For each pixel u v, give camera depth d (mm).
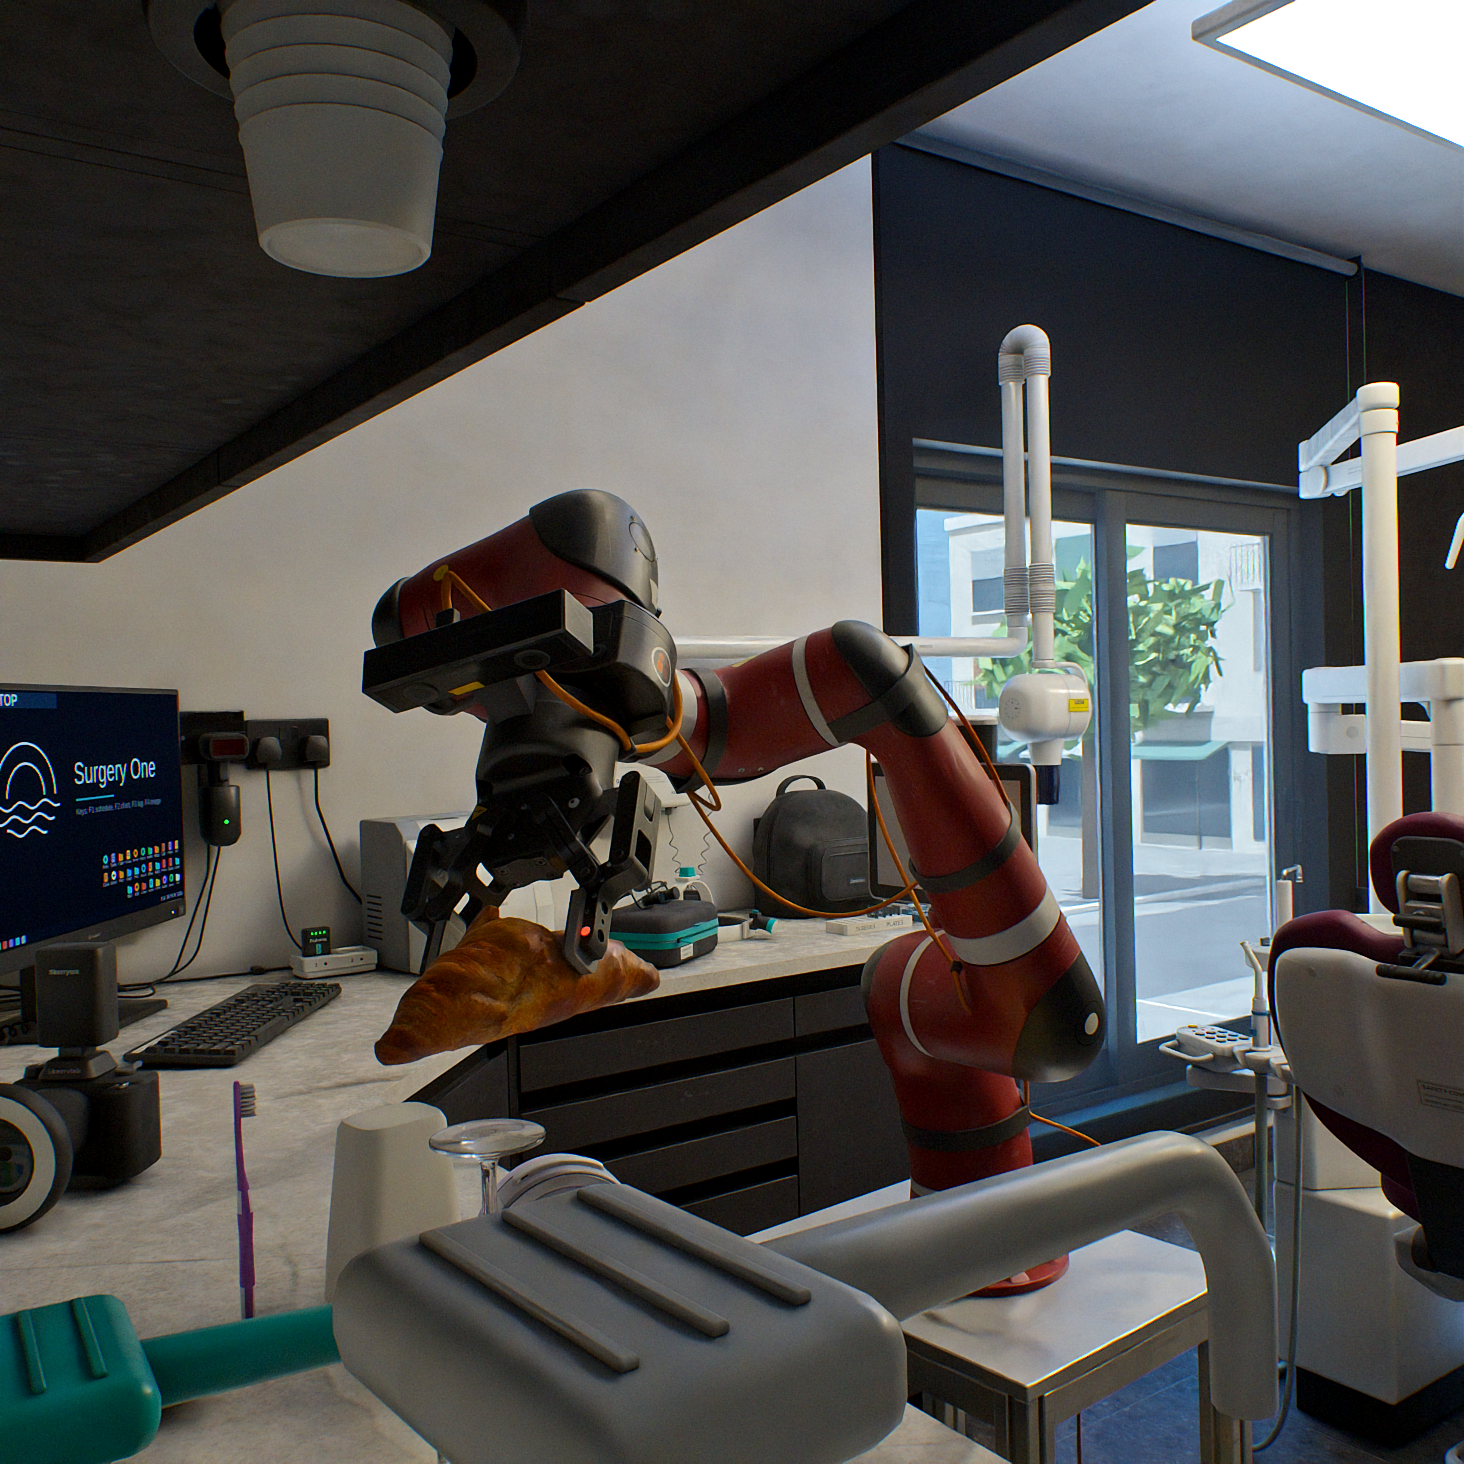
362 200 366
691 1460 102
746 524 2975
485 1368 110
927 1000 1370
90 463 1045
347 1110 1503
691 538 2892
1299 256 4088
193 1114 1504
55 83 433
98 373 783
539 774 726
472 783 2601
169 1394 242
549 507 835
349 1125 988
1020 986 1253
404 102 369
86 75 428
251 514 2362
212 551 2324
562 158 500
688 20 403
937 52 392
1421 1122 1970
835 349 3121
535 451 2679
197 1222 1175
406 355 716
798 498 3058
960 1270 147
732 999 2343
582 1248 128
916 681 1169
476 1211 1182
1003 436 3244
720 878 2935
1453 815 1879
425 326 695
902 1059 1475
